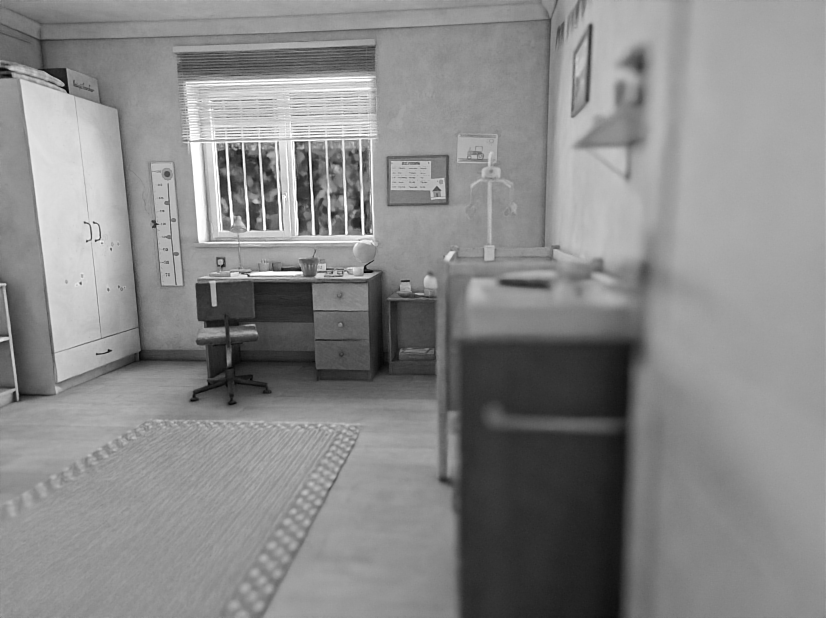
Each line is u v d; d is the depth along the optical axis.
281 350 4.589
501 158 4.177
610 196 2.153
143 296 4.641
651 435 0.966
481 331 1.186
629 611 1.100
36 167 3.605
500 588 1.271
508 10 3.976
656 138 0.939
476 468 1.233
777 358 0.601
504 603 1.275
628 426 1.116
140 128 4.427
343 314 3.909
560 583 1.254
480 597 1.279
